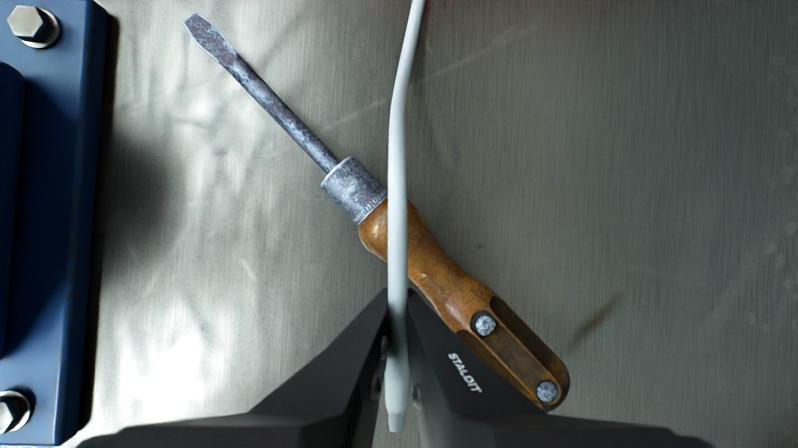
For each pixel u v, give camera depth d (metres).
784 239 0.188
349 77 0.183
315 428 0.053
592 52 0.187
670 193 0.187
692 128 0.188
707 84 0.188
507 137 0.185
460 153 0.184
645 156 0.187
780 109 0.189
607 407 0.184
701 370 0.186
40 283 0.165
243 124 0.180
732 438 0.186
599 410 0.184
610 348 0.184
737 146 0.188
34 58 0.166
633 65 0.187
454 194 0.183
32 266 0.165
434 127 0.183
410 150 0.183
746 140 0.188
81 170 0.168
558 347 0.184
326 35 0.183
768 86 0.189
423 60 0.184
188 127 0.180
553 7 0.186
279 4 0.182
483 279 0.183
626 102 0.187
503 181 0.184
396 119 0.137
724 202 0.188
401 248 0.112
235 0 0.181
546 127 0.185
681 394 0.185
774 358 0.187
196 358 0.178
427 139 0.183
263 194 0.180
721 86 0.189
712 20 0.189
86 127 0.169
